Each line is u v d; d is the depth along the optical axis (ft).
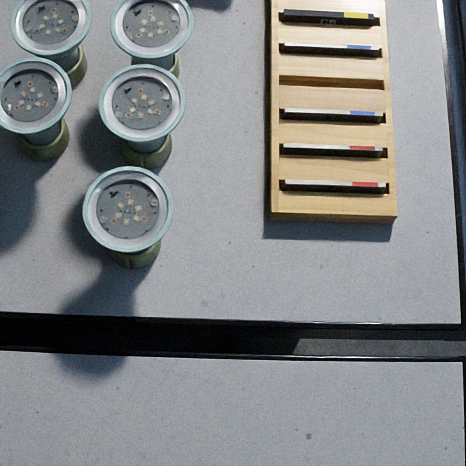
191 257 1.836
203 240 1.848
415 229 1.866
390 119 1.892
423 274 1.836
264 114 1.940
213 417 1.735
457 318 1.808
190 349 3.992
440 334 1.840
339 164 1.856
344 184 1.822
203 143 1.915
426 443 1.726
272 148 1.863
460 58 2.005
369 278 1.831
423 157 1.919
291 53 1.936
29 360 1.760
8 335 3.989
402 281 1.830
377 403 1.750
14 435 1.712
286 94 1.904
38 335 3.993
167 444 1.716
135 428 1.724
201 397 1.747
